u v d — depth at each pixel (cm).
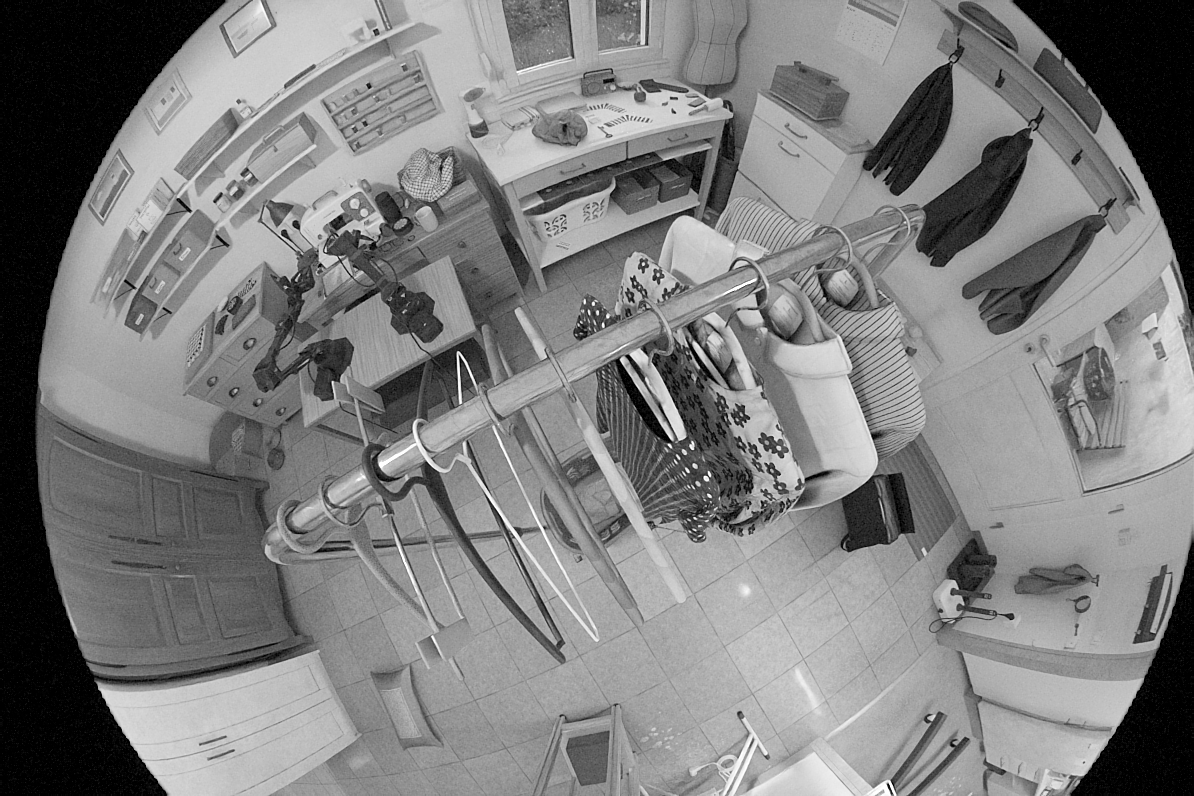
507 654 153.9
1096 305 49.3
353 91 84.9
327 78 72.7
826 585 158.3
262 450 187.1
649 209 200.3
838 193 139.3
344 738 121.2
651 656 152.7
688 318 23.9
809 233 39.2
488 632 157.1
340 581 163.5
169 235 66.9
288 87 56.4
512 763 135.8
